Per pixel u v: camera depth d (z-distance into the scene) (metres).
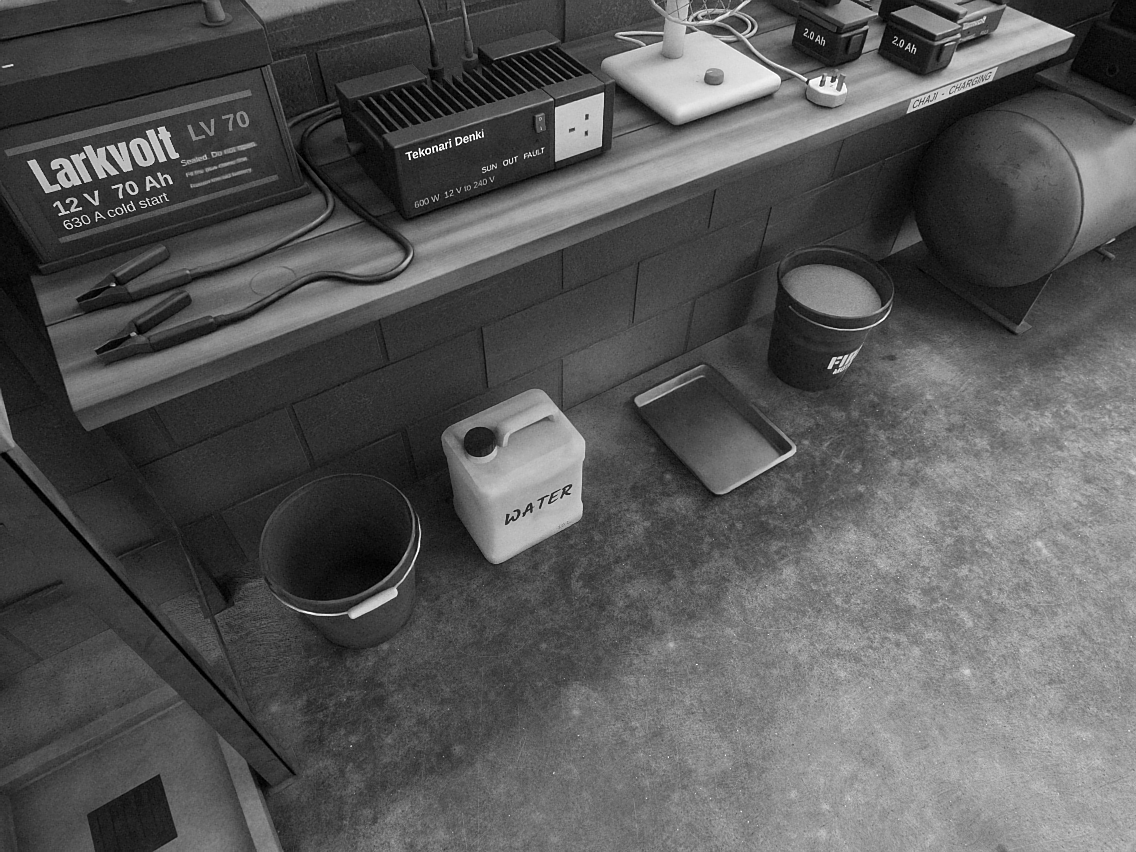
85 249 0.851
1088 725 1.465
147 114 0.797
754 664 1.529
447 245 0.892
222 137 0.852
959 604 1.623
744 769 1.401
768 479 1.823
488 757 1.407
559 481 1.566
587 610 1.597
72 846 1.293
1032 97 1.856
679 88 1.082
